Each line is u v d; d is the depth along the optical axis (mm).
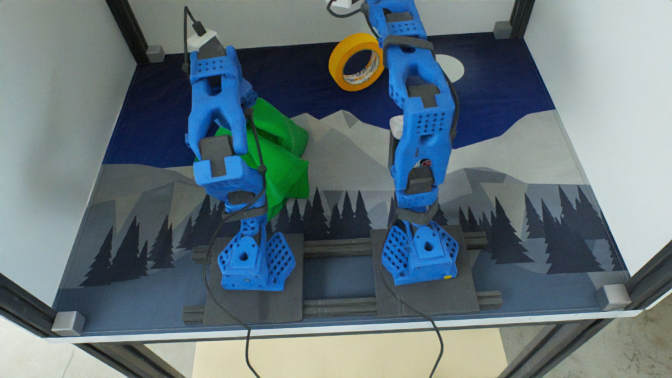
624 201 645
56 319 626
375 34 600
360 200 745
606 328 1426
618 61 638
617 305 597
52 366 1463
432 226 610
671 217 550
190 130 482
